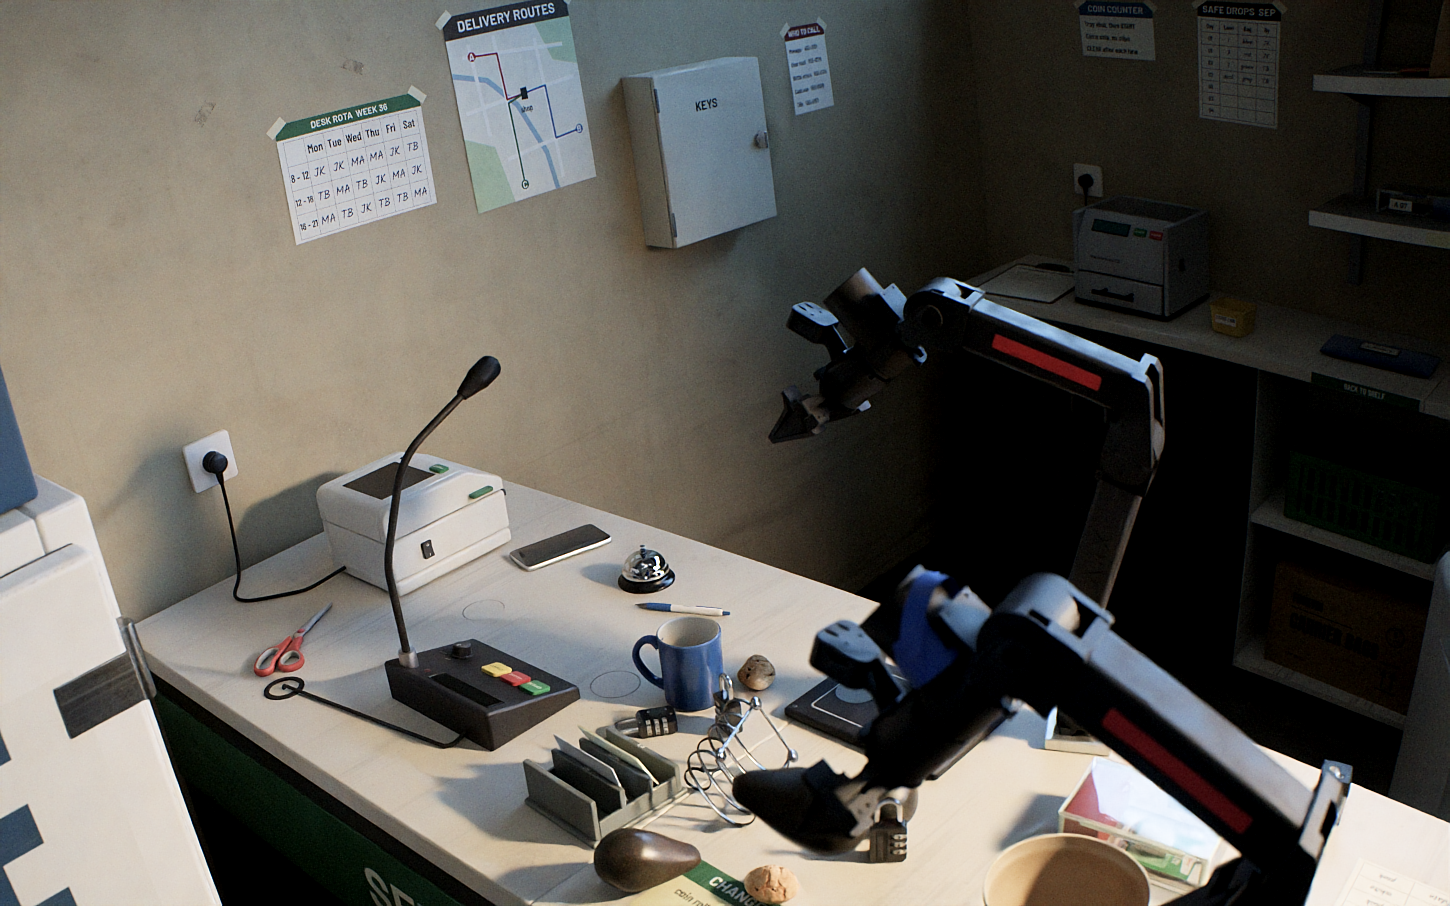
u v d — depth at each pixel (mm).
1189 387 2698
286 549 2305
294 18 1969
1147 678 799
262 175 2046
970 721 888
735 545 3110
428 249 2303
